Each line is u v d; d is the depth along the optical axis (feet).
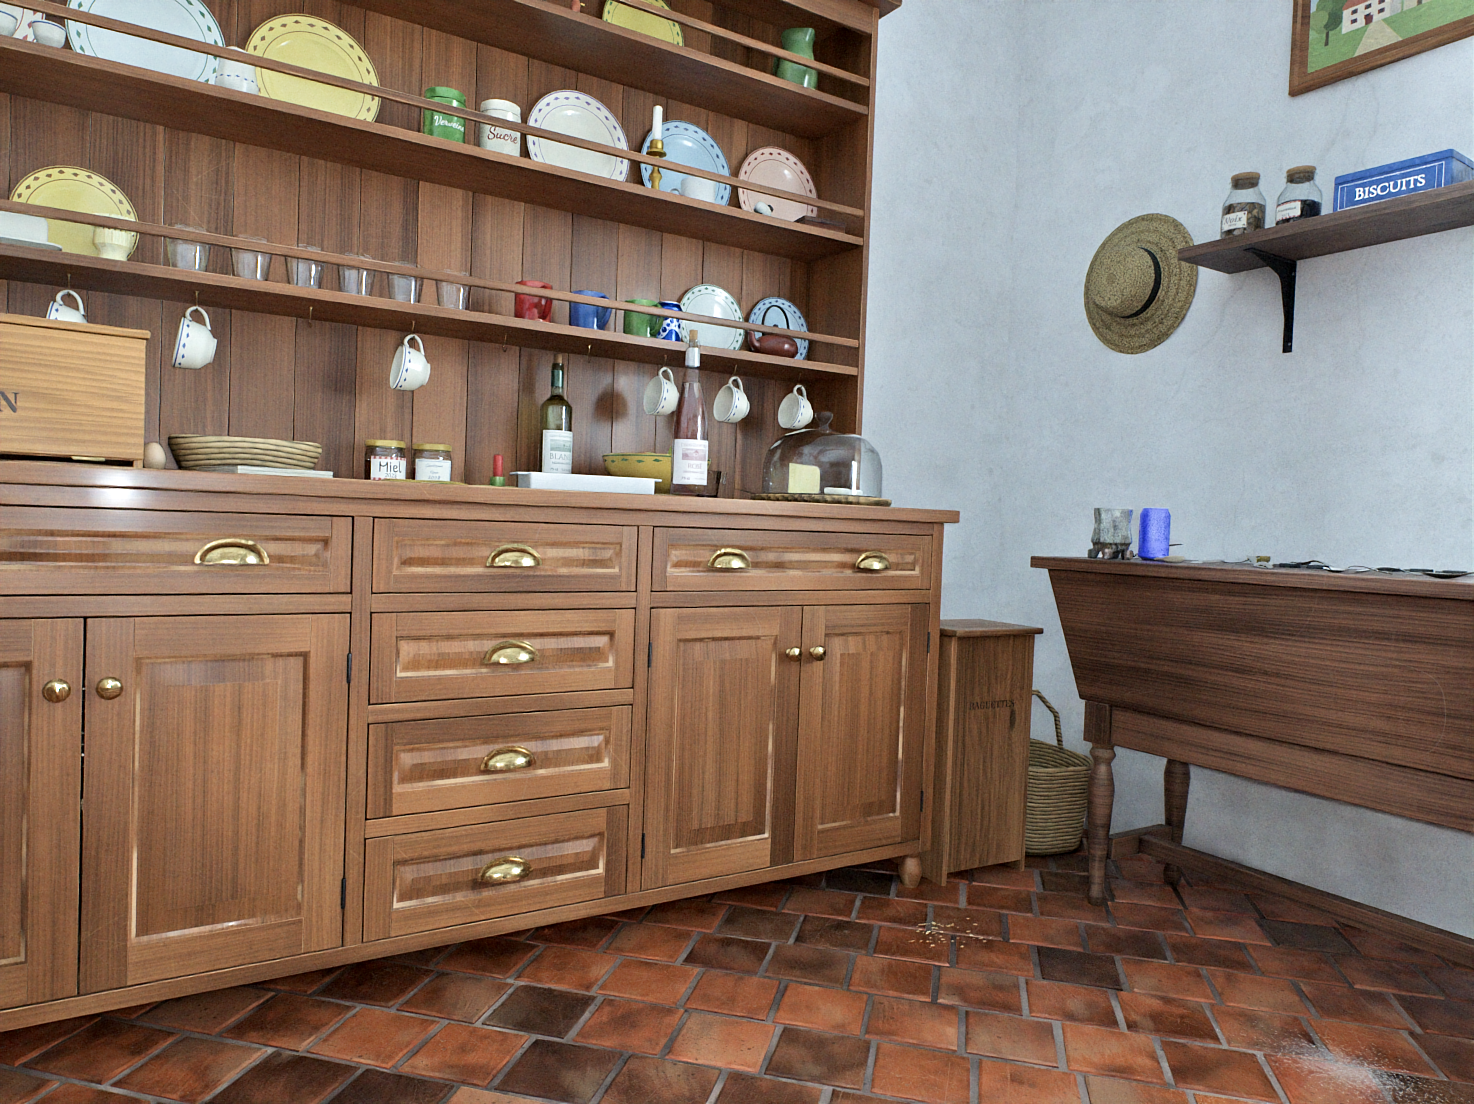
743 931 6.780
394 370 6.725
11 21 5.372
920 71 9.534
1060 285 9.778
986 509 10.274
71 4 5.872
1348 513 7.469
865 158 8.266
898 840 7.541
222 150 6.394
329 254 6.080
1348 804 7.438
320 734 5.299
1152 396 8.894
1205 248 7.710
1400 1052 5.480
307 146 6.465
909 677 7.525
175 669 4.942
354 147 6.452
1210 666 6.580
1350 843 7.421
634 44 7.169
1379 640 5.651
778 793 6.922
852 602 7.193
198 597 4.960
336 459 6.846
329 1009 5.515
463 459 7.315
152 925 4.938
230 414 6.487
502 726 5.835
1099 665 7.346
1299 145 7.821
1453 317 6.903
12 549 4.556
